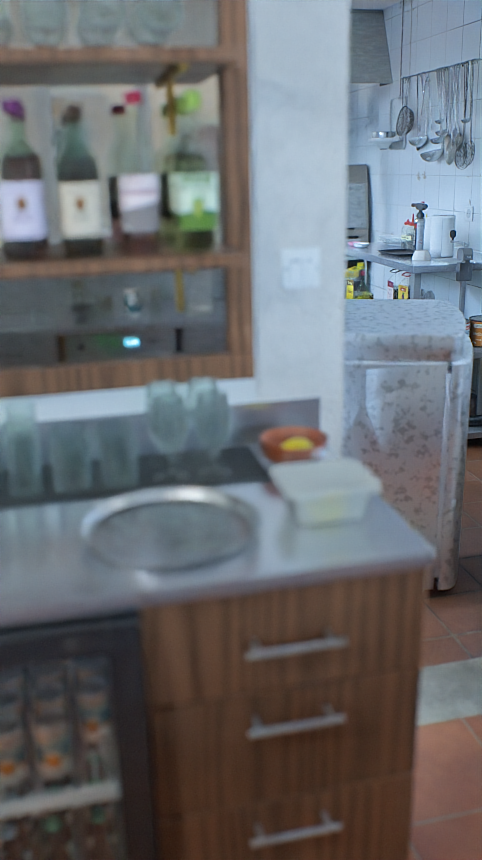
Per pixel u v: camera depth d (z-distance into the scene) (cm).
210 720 135.3
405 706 143.8
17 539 140.6
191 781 138.5
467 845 184.1
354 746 144.1
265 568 128.3
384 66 540.1
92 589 123.3
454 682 242.6
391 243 487.6
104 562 131.6
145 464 172.8
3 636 118.4
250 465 170.6
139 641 122.4
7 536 141.9
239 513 148.3
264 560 130.9
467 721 225.4
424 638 265.5
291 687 137.2
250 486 161.1
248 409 182.4
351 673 138.8
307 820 147.1
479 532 339.8
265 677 135.1
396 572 134.4
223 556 129.7
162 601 124.0
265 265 173.3
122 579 126.1
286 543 136.6
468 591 293.6
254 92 161.7
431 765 209.3
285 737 140.0
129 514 149.1
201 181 146.3
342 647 136.7
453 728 222.8
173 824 140.5
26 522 147.3
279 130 165.1
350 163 631.4
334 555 131.9
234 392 181.9
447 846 184.0
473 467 411.4
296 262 172.7
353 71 535.3
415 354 263.7
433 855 181.7
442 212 490.5
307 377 183.4
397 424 270.9
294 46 160.7
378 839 152.7
